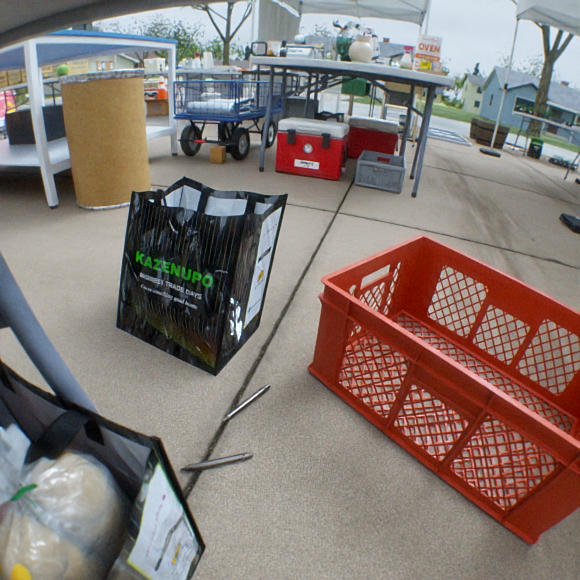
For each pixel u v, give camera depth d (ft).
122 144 4.708
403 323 3.166
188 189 3.079
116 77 4.133
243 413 2.226
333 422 2.210
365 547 1.509
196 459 1.900
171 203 3.018
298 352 2.764
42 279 3.339
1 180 6.655
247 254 2.449
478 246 4.865
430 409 2.321
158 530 0.877
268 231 2.654
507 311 2.463
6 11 0.938
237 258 2.282
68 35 4.170
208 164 7.668
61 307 2.974
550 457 1.920
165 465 0.930
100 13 1.163
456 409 1.655
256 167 7.603
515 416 1.388
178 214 2.421
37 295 3.091
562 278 4.245
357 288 2.480
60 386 0.998
